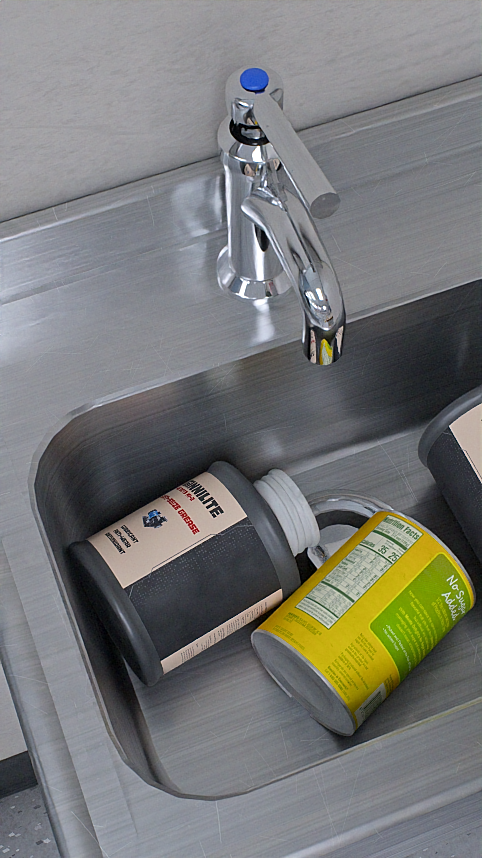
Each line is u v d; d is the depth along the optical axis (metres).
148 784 0.583
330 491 0.793
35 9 0.589
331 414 0.777
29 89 0.627
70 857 0.566
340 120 0.722
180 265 0.733
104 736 0.595
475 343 0.772
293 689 0.716
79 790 0.582
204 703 0.728
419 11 0.682
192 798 0.580
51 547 0.651
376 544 0.698
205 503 0.696
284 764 0.709
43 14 0.593
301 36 0.665
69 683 0.608
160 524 0.691
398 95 0.731
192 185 0.704
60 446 0.692
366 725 0.719
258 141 0.624
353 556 0.698
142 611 0.671
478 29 0.710
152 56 0.639
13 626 0.622
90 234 0.707
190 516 0.692
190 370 0.698
